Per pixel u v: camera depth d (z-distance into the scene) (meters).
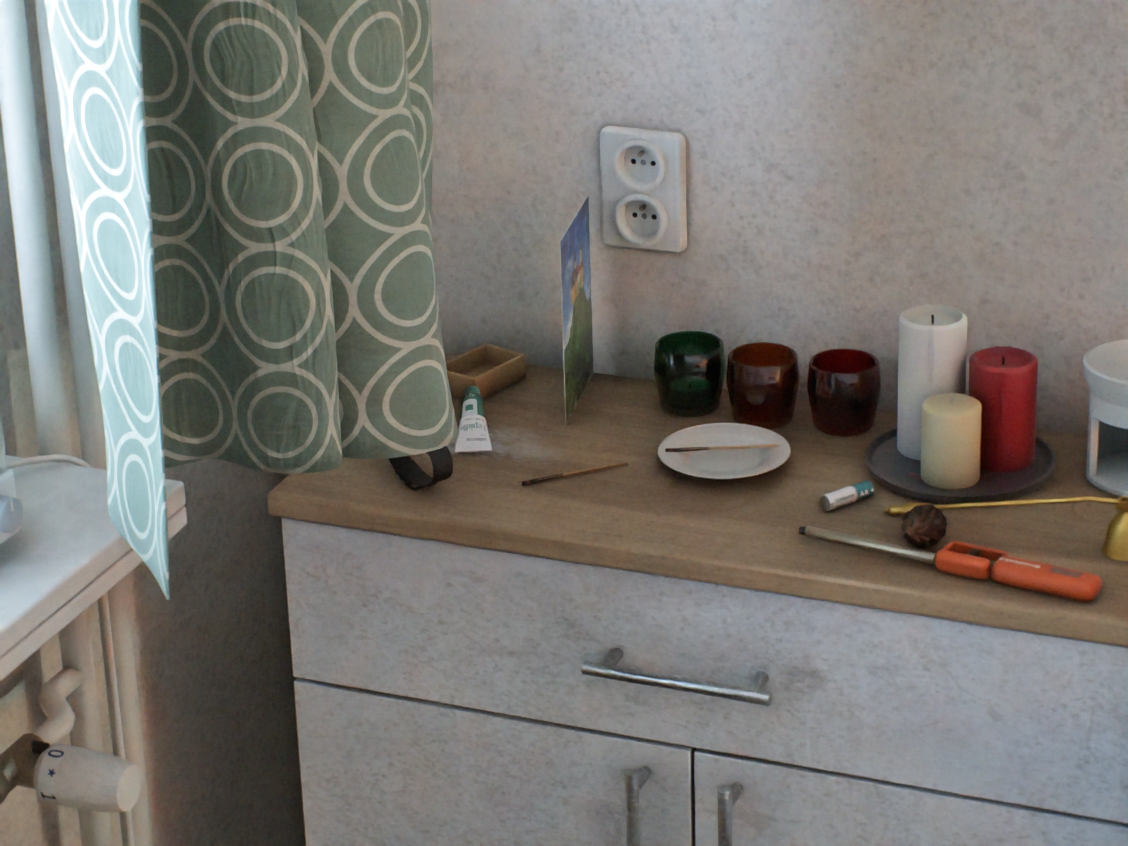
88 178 2.022
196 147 2.084
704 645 2.477
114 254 2.028
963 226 2.628
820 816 2.496
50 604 2.240
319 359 2.117
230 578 2.945
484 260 2.833
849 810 2.483
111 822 2.784
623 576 2.482
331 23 2.067
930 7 2.563
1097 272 2.595
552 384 2.782
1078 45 2.524
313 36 2.071
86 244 2.055
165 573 2.031
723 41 2.650
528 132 2.762
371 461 2.635
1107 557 2.411
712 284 2.747
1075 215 2.583
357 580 2.591
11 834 2.620
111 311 2.054
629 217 2.752
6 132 2.378
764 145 2.673
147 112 2.095
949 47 2.570
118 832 2.799
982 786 2.424
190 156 2.091
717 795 2.485
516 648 2.553
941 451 2.513
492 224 2.814
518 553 2.515
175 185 2.110
